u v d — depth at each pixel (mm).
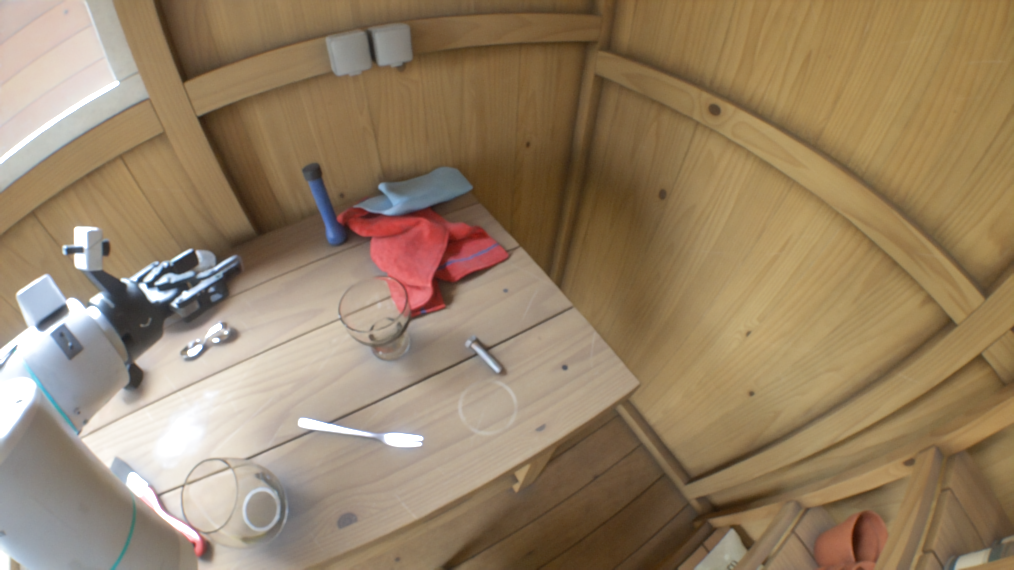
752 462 719
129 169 382
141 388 364
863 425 429
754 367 689
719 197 629
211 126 436
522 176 916
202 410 358
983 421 199
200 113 387
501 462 350
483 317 475
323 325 459
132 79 290
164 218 476
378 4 452
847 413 459
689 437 986
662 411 1077
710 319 772
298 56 420
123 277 477
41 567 60
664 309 908
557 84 753
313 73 453
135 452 302
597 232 1048
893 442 395
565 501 1057
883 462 373
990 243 199
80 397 152
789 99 417
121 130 317
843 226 418
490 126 753
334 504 309
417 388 404
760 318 639
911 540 203
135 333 215
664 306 904
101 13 199
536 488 1087
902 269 342
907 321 350
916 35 195
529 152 867
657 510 1023
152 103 327
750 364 697
